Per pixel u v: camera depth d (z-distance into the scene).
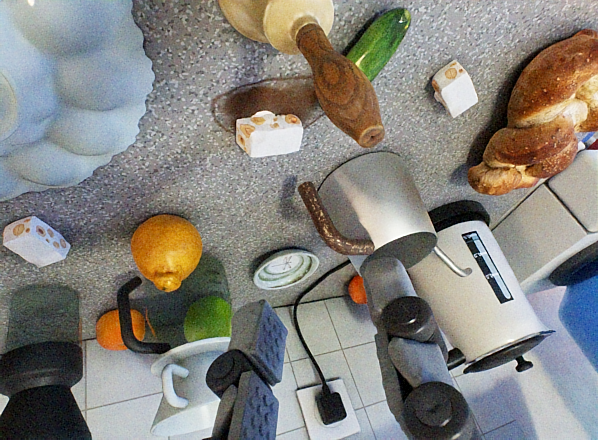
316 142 0.391
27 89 0.233
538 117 0.403
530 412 0.725
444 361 0.092
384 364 0.089
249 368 0.111
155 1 0.242
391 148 0.437
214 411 0.459
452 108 0.379
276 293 0.649
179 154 0.347
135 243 0.374
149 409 0.537
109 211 0.375
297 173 0.420
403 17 0.279
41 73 0.232
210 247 0.480
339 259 0.621
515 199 0.655
